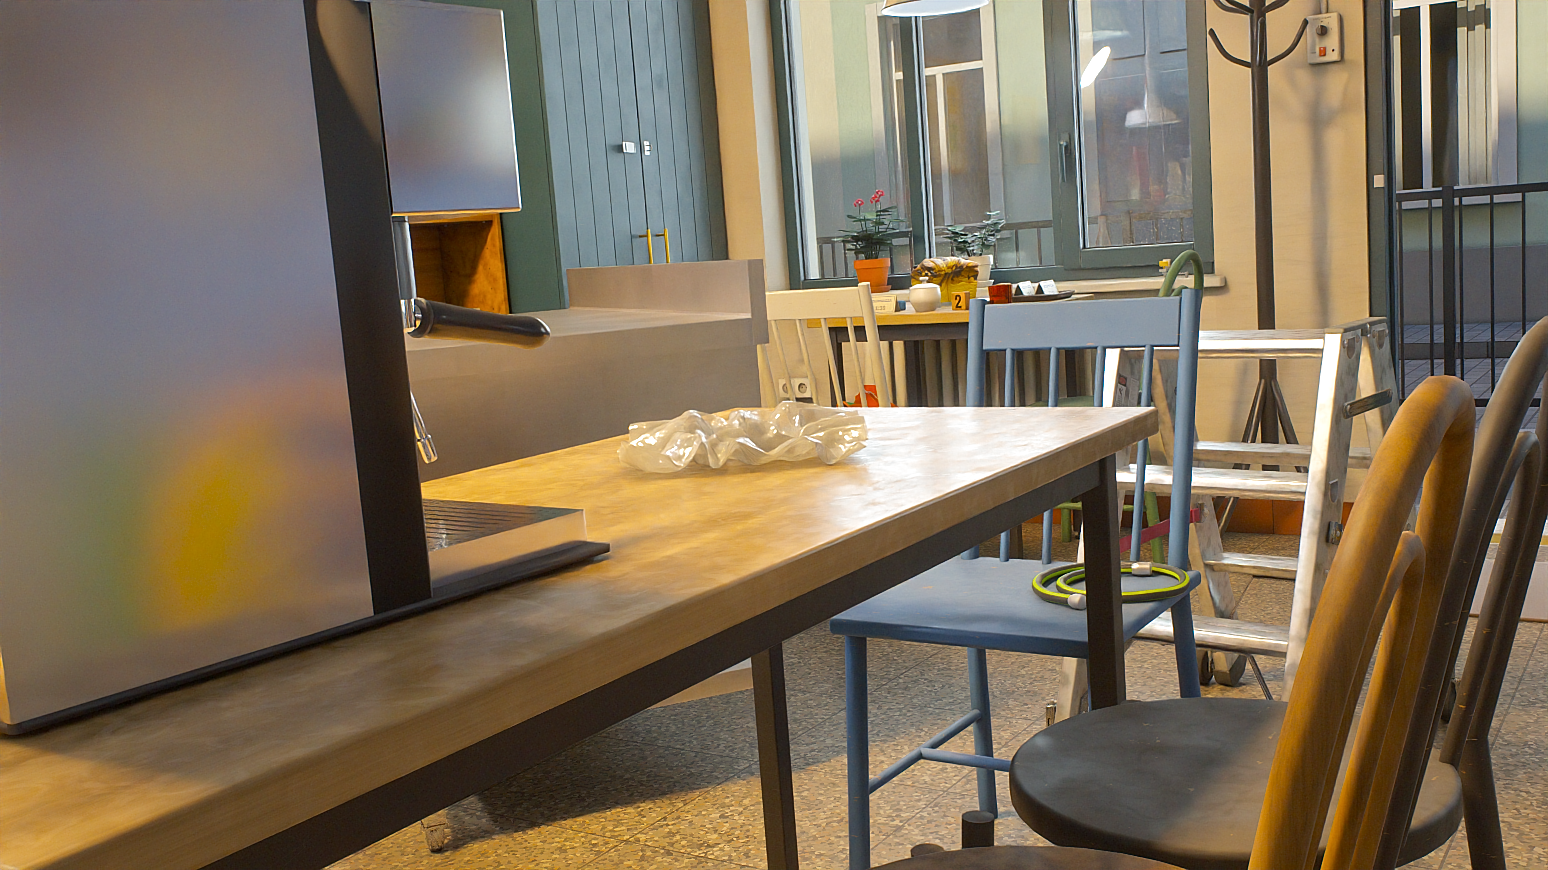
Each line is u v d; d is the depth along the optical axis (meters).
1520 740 2.603
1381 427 2.507
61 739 0.757
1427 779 1.322
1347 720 0.804
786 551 1.083
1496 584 1.301
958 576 2.217
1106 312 2.236
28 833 0.628
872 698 3.113
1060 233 4.753
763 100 5.194
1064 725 1.532
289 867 0.752
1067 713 2.524
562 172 4.537
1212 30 3.936
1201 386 4.432
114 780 0.688
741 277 2.588
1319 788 0.739
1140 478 2.182
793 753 2.816
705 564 1.059
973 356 2.346
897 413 1.860
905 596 2.119
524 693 0.829
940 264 4.411
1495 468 1.066
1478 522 1.065
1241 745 1.445
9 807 0.662
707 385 2.572
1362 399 2.417
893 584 1.289
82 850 0.608
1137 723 1.527
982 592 2.109
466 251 4.689
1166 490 2.526
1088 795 1.346
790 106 5.250
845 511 1.223
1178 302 2.176
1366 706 0.975
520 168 4.567
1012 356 2.318
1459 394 0.827
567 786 2.731
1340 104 4.094
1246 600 3.665
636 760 2.843
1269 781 0.752
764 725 2.037
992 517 1.460
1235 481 2.421
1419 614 1.014
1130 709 1.568
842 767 2.722
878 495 1.286
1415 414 0.788
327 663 0.867
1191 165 4.468
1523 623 3.297
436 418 2.390
